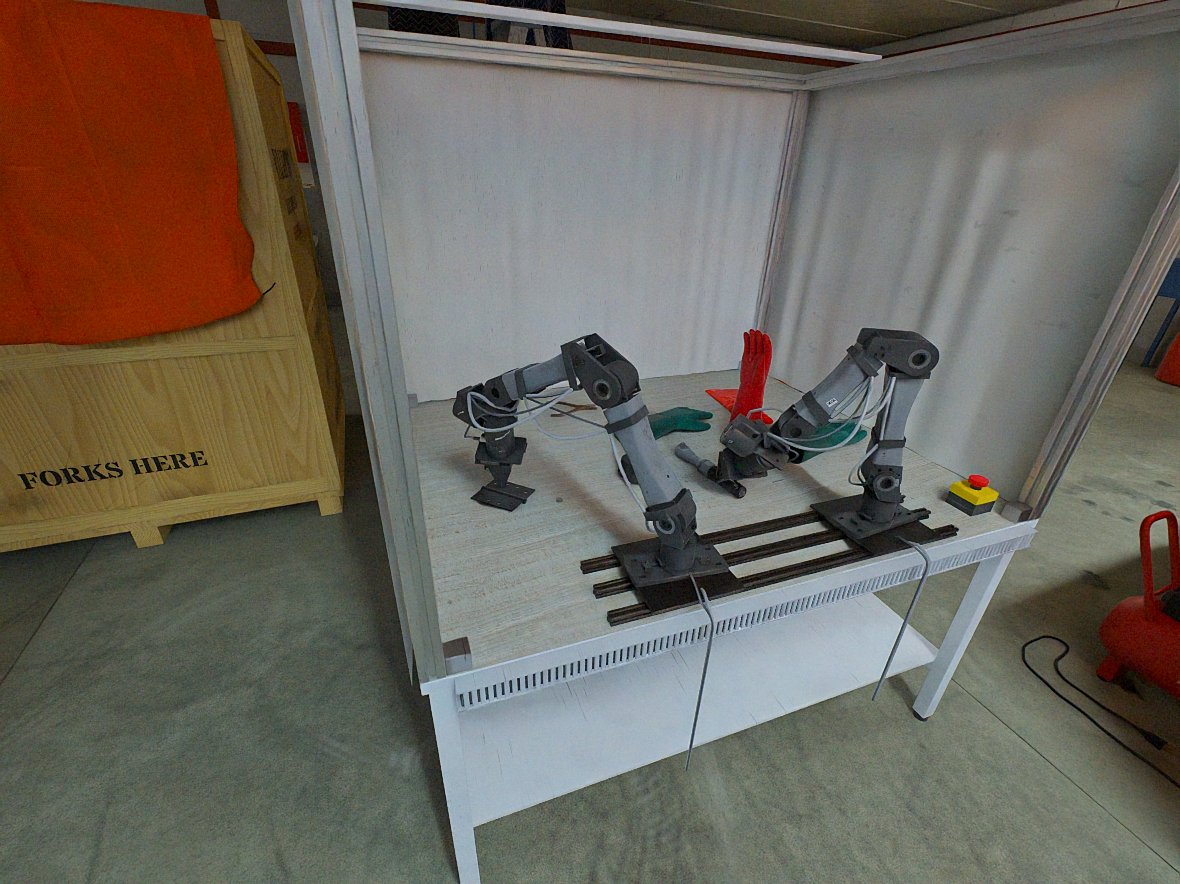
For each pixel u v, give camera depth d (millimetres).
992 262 1266
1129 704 1653
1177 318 4601
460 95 1419
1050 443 1166
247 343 2000
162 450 2063
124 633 1789
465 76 1404
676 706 1342
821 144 1697
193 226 1791
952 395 1402
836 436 1514
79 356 1829
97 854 1221
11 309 1717
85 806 1310
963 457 1403
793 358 1949
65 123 1553
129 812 1301
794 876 1221
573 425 1625
